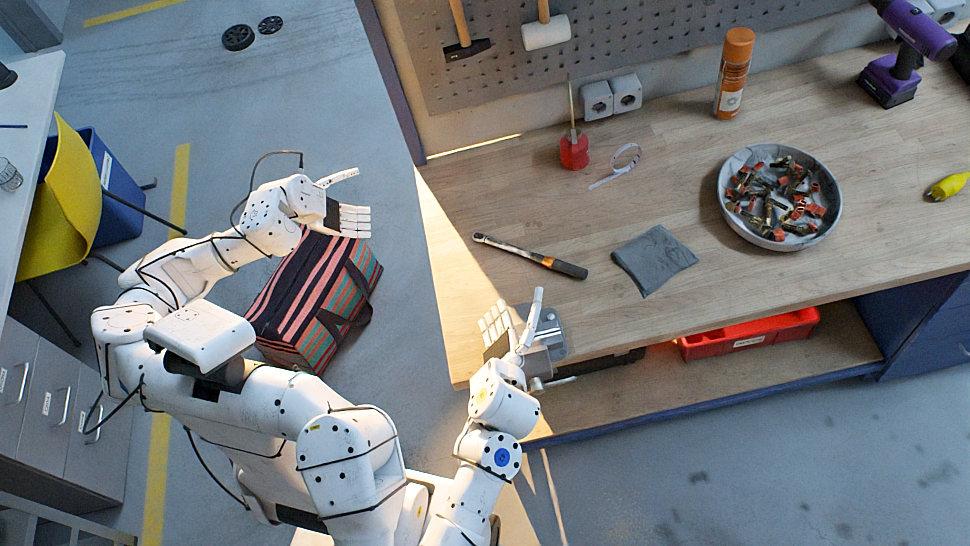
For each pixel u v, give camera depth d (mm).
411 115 1687
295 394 993
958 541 1935
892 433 2112
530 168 1757
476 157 1807
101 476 2301
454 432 2349
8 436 1948
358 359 2562
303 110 3339
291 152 1378
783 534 2016
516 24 1510
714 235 1562
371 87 3344
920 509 1992
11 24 3817
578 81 1709
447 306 1582
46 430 2100
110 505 2370
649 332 1463
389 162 3062
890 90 1630
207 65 3651
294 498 1280
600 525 2113
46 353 2182
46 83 2539
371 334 2609
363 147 3139
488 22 1492
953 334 1862
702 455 2171
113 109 3587
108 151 2947
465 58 1561
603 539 2091
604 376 2122
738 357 2082
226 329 961
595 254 1589
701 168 1666
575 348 1473
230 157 3251
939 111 1637
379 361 2542
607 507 2137
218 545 2281
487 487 1064
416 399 2437
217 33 3786
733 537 2034
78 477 2190
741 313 1451
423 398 2434
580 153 1677
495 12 1475
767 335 2021
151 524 2359
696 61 1724
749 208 1560
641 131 1759
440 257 1658
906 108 1657
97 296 2937
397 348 2558
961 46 1655
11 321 2067
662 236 1564
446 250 1666
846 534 1989
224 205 3093
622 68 1699
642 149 1728
